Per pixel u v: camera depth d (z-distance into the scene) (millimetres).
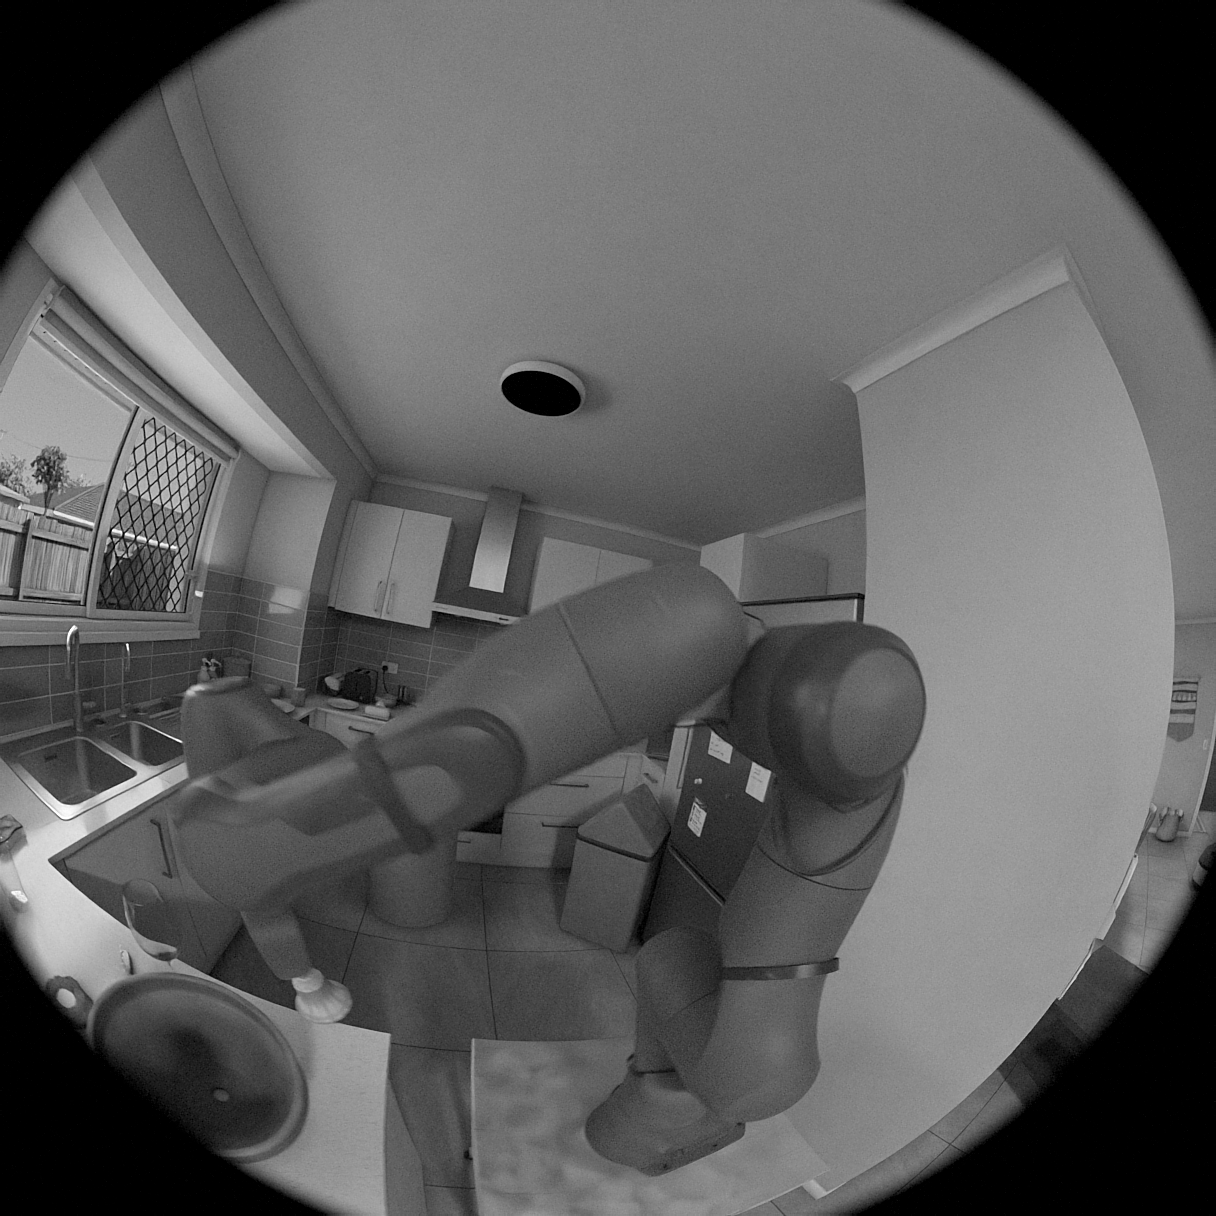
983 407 531
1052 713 353
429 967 1096
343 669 2414
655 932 1382
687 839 1406
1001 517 511
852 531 1770
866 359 837
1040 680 393
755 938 204
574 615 231
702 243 643
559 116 355
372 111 274
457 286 864
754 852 259
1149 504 171
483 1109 198
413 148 400
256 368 911
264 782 177
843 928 185
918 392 714
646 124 360
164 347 587
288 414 1232
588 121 365
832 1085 314
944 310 544
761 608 1325
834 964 173
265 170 320
